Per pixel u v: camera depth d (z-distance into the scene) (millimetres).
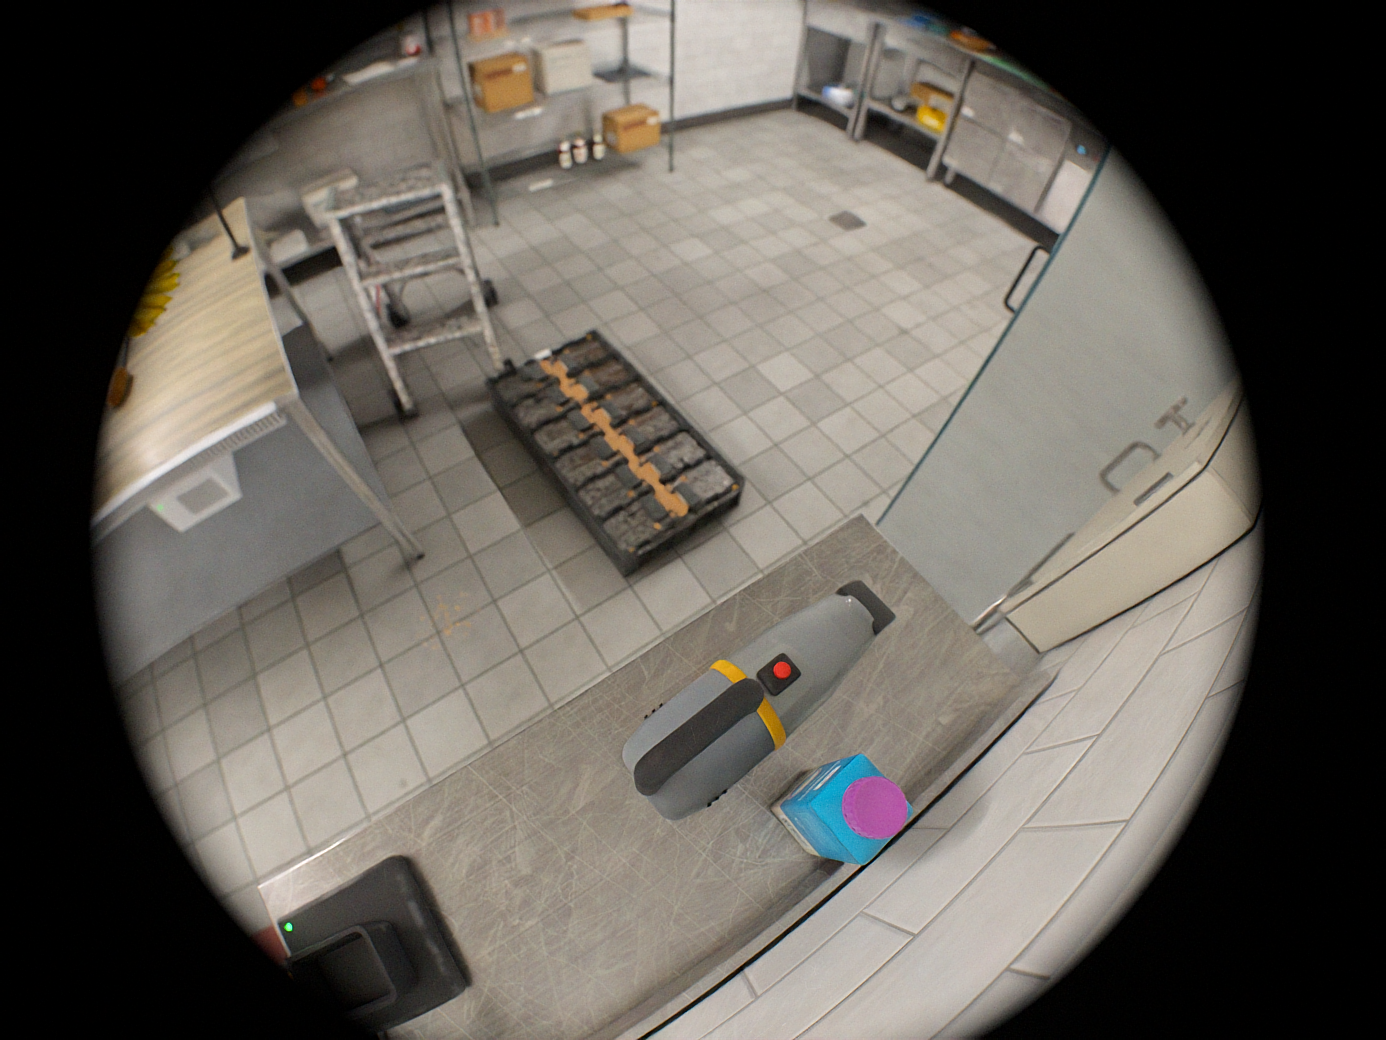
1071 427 940
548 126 2958
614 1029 384
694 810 442
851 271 2600
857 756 380
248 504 1547
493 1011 405
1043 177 2563
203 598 1379
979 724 536
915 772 521
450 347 2244
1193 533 417
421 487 1863
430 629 1595
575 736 535
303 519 1523
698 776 430
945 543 1410
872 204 2992
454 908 449
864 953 295
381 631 1586
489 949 433
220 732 1398
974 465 1197
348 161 2467
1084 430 919
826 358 2251
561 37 2563
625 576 1689
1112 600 530
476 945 434
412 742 1423
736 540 1780
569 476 1733
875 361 2252
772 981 342
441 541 1753
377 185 1582
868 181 3156
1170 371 728
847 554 650
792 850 484
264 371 1055
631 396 1923
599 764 522
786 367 2215
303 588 1650
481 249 2644
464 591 1663
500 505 1831
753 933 418
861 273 2595
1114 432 868
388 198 1530
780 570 637
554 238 2696
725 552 1755
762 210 2891
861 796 337
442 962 404
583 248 2647
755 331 2329
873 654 586
